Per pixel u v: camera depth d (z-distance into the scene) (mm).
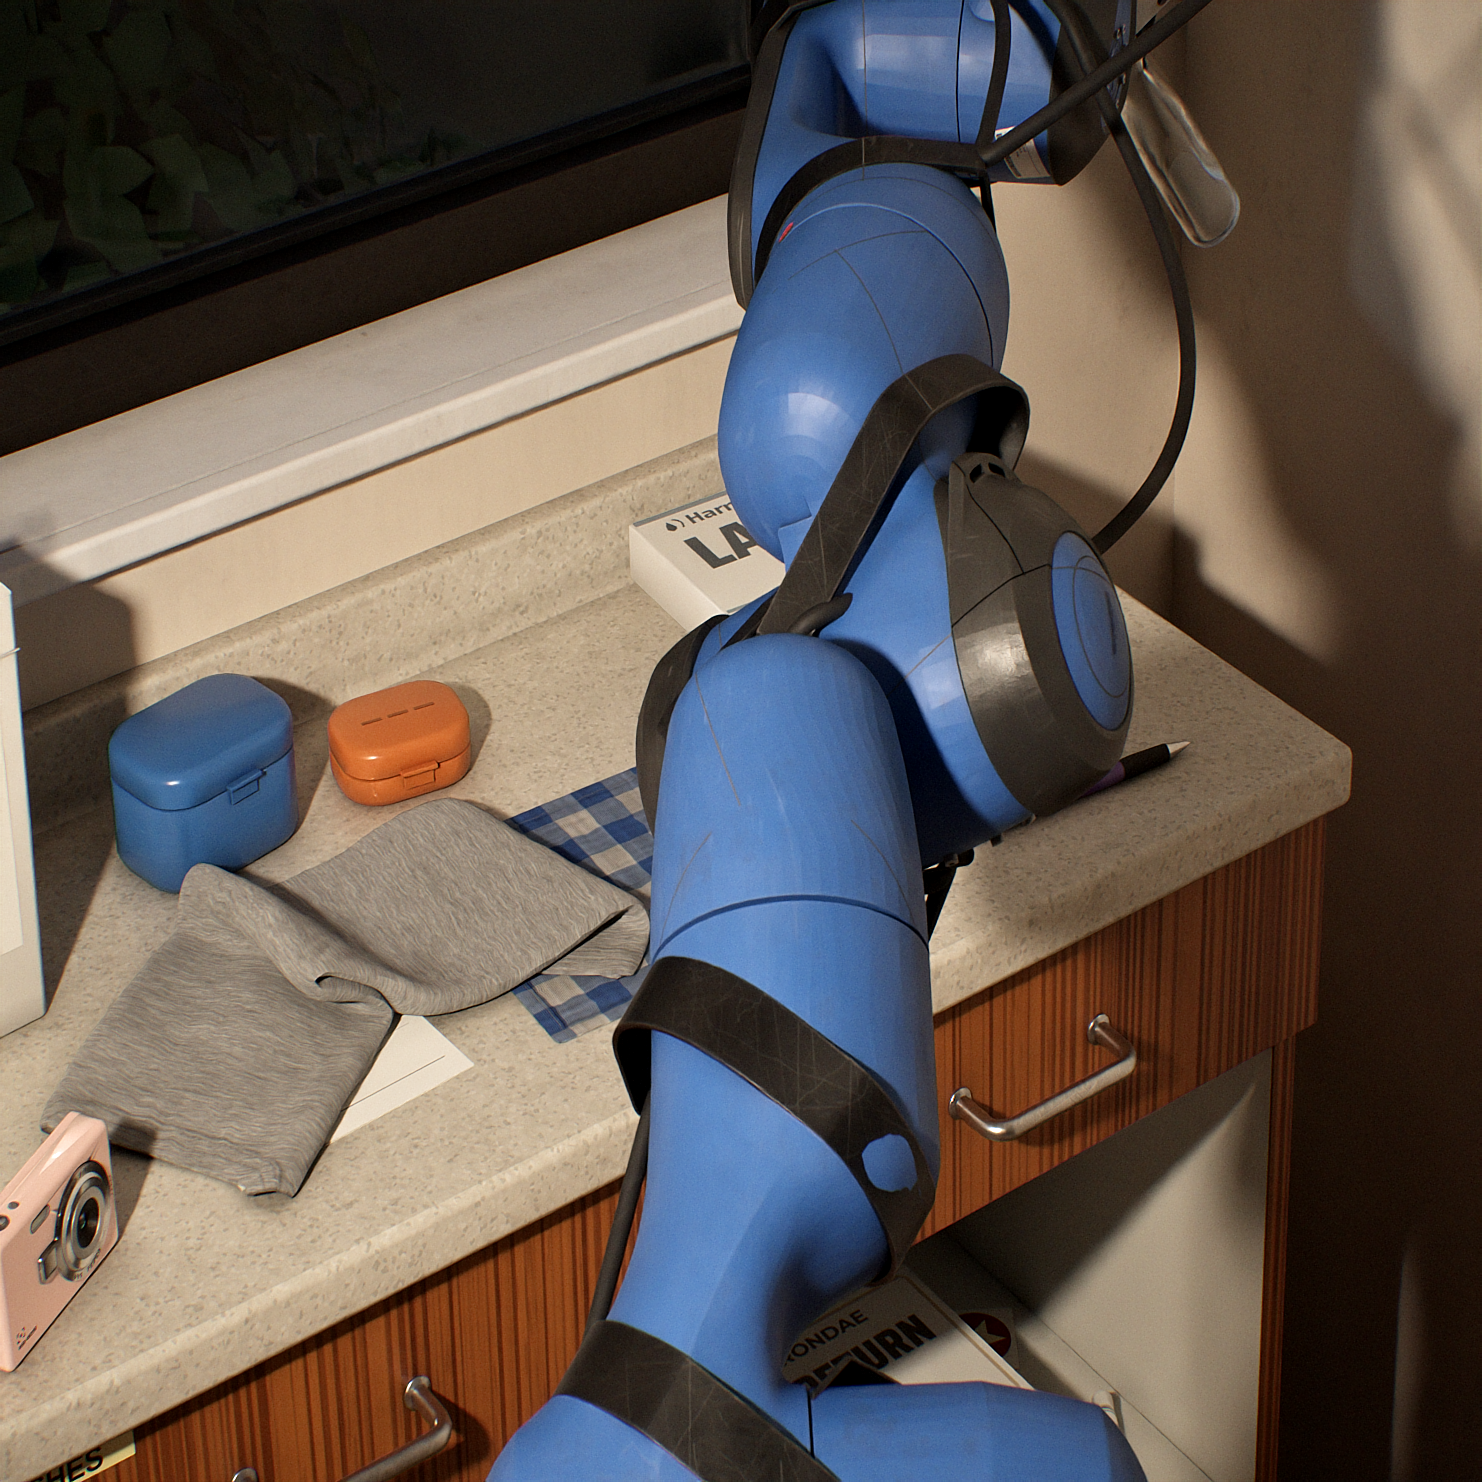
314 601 2171
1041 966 2046
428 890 2002
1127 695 1521
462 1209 1821
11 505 2084
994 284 1623
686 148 2353
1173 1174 2340
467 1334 1877
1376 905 2504
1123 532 1619
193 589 2126
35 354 2125
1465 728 2385
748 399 1545
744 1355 1335
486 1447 1909
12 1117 1882
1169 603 2614
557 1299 1906
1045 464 2500
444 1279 1856
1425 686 2408
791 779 1412
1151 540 2584
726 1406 1321
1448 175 2277
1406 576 2398
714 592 2112
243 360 2206
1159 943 2099
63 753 2087
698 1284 1340
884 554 1518
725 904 1398
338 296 2232
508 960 1955
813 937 1387
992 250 1631
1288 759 2108
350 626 2177
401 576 2192
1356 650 2458
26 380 2124
